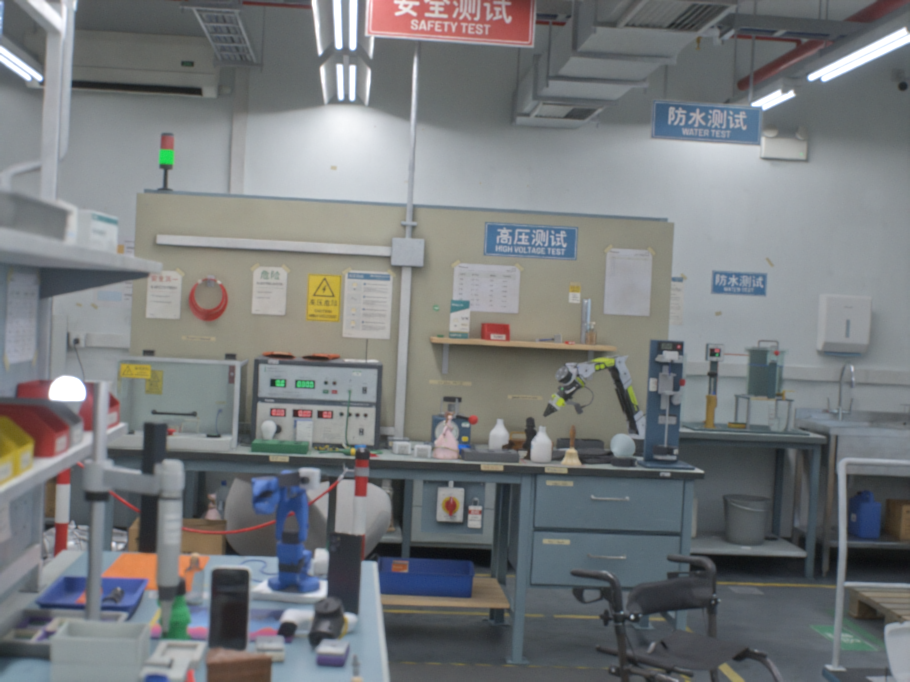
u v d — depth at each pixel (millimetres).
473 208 5969
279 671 2221
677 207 7978
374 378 5516
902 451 7500
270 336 5904
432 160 7855
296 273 5904
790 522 8093
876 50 5674
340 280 5920
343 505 6492
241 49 7145
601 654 5528
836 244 8061
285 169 7790
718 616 6350
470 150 7870
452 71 7848
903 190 8083
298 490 2658
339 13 5416
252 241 5860
